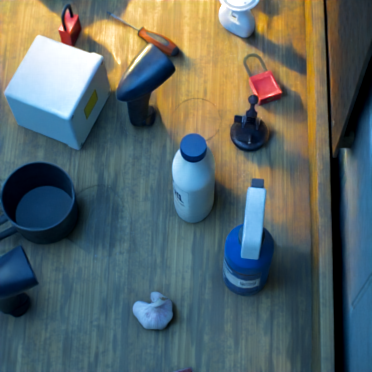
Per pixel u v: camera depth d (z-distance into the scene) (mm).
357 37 1111
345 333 1325
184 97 1541
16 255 1280
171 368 1373
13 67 1569
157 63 1389
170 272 1429
